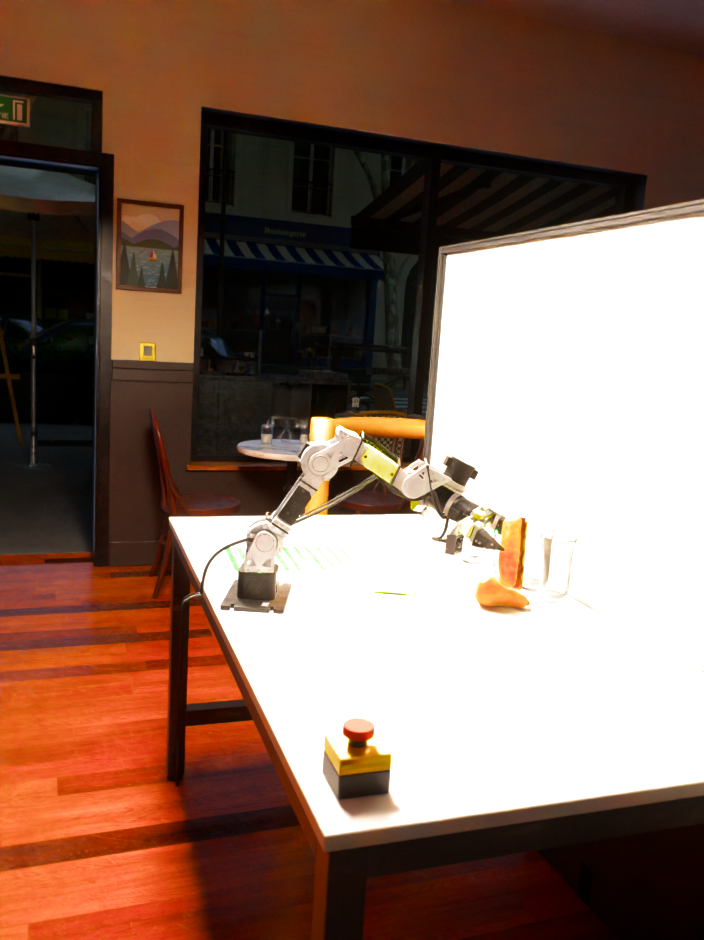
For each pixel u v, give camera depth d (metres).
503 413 2.188
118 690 3.083
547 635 1.628
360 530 2.396
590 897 2.045
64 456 8.074
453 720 1.240
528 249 2.073
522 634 1.625
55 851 2.137
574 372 1.881
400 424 3.275
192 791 2.450
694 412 1.519
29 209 5.998
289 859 2.165
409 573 1.993
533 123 5.030
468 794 1.041
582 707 1.313
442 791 1.044
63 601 4.000
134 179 4.310
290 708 1.246
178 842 2.206
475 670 1.433
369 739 1.055
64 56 4.100
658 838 1.819
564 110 5.086
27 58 4.047
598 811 1.071
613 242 1.749
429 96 4.776
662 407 1.601
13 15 3.995
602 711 1.303
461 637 1.588
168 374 4.532
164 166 4.350
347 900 0.972
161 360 4.518
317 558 2.068
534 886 2.119
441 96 4.801
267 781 2.530
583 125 5.148
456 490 1.716
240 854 2.173
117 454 4.525
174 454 4.632
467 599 1.822
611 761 1.147
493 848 1.027
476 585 1.785
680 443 1.553
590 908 2.045
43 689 3.052
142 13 4.187
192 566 1.948
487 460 2.269
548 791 1.060
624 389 1.711
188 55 4.295
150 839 2.212
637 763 1.146
